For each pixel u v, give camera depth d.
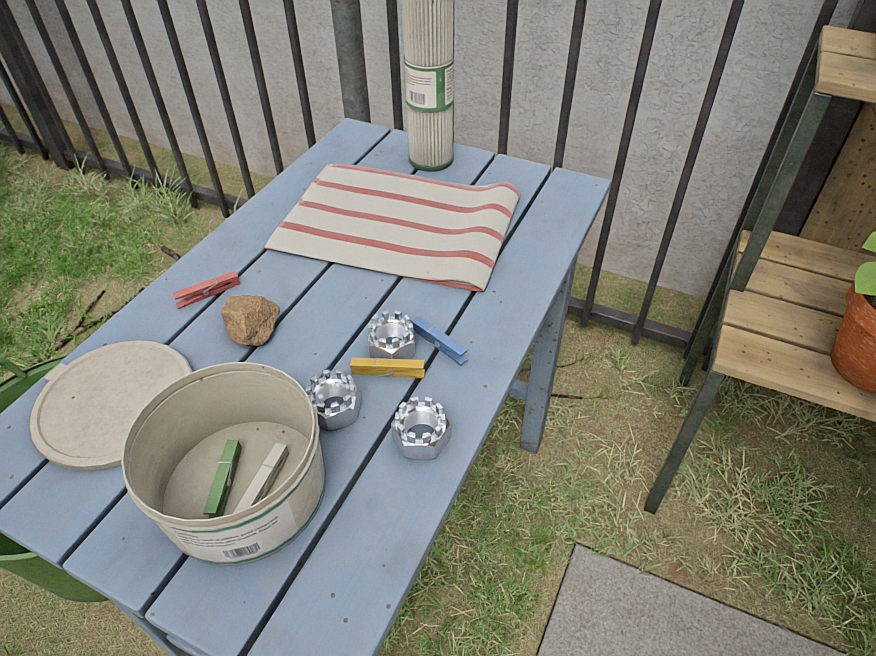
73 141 2.155
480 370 0.622
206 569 0.482
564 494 1.167
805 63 0.923
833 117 0.958
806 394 0.832
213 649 0.441
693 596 1.049
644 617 1.026
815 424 1.248
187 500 0.521
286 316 0.677
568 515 1.162
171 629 0.451
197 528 0.428
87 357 0.623
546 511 1.155
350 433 0.570
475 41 1.392
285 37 1.606
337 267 0.732
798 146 0.789
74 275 1.608
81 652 1.003
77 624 1.034
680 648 0.991
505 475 1.231
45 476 0.539
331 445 0.561
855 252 1.034
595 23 1.256
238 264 0.737
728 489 1.205
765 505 1.181
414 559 0.487
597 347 1.467
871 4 0.844
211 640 0.445
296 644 0.443
